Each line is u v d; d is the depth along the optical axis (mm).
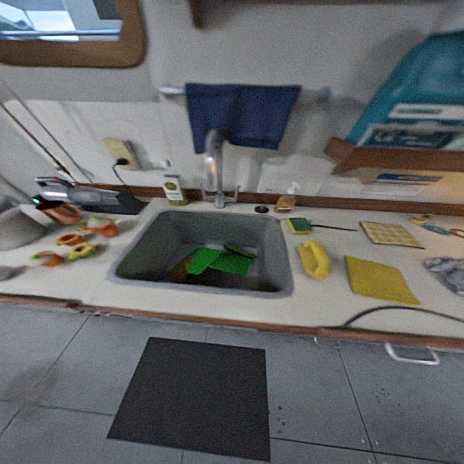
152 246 617
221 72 371
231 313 354
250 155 539
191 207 688
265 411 765
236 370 877
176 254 821
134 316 1083
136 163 586
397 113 325
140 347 951
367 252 505
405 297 377
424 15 284
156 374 858
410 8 280
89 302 366
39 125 516
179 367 881
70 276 417
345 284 416
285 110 373
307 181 607
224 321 341
